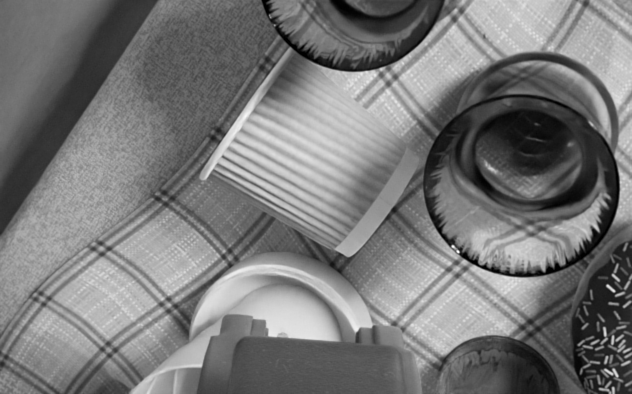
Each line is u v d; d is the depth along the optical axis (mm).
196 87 483
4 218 889
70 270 520
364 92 463
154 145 495
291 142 419
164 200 499
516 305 474
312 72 433
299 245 490
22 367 541
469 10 443
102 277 518
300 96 423
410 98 460
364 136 428
